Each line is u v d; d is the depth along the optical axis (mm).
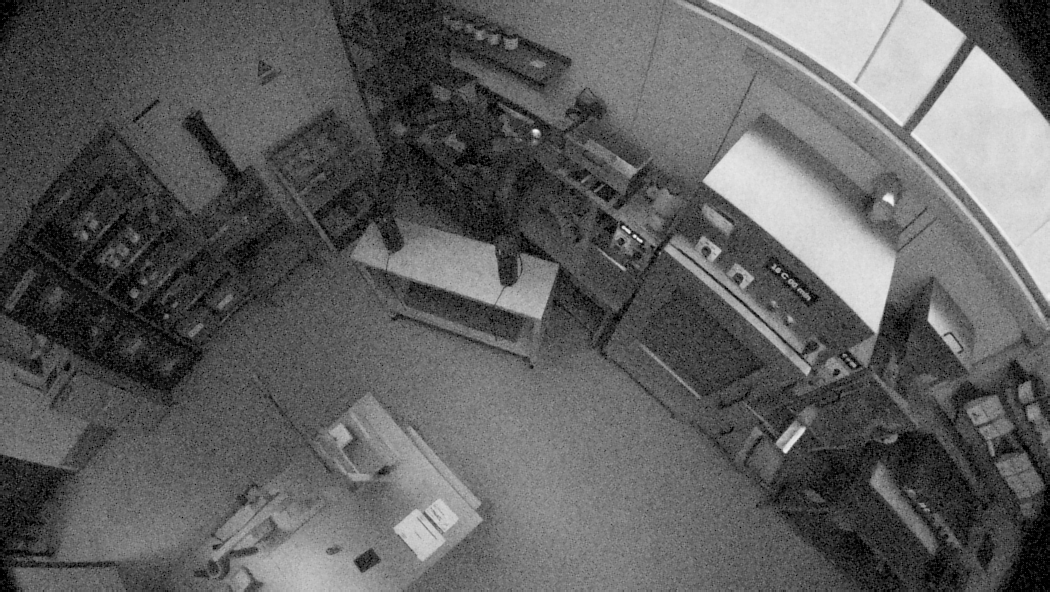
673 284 1383
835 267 889
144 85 1416
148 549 1878
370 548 1346
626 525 2093
